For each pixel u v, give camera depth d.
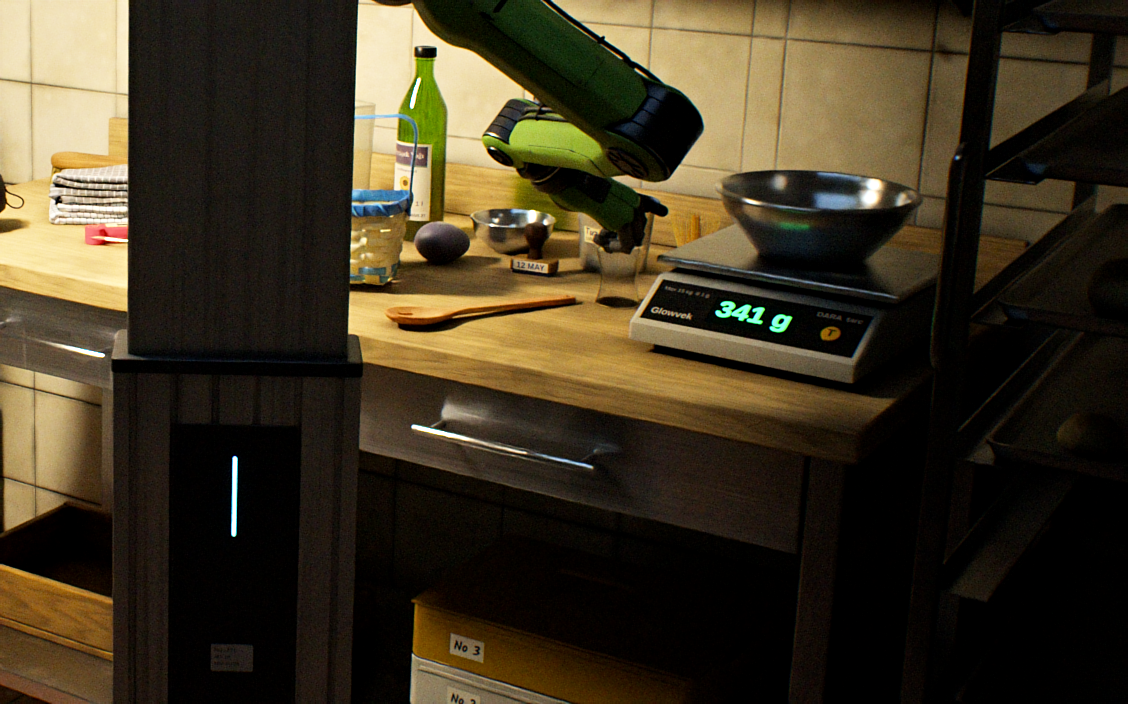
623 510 2.287
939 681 2.135
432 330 2.441
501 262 2.783
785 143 2.767
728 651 2.502
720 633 2.536
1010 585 2.395
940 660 2.702
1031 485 2.364
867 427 2.091
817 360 2.209
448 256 2.757
